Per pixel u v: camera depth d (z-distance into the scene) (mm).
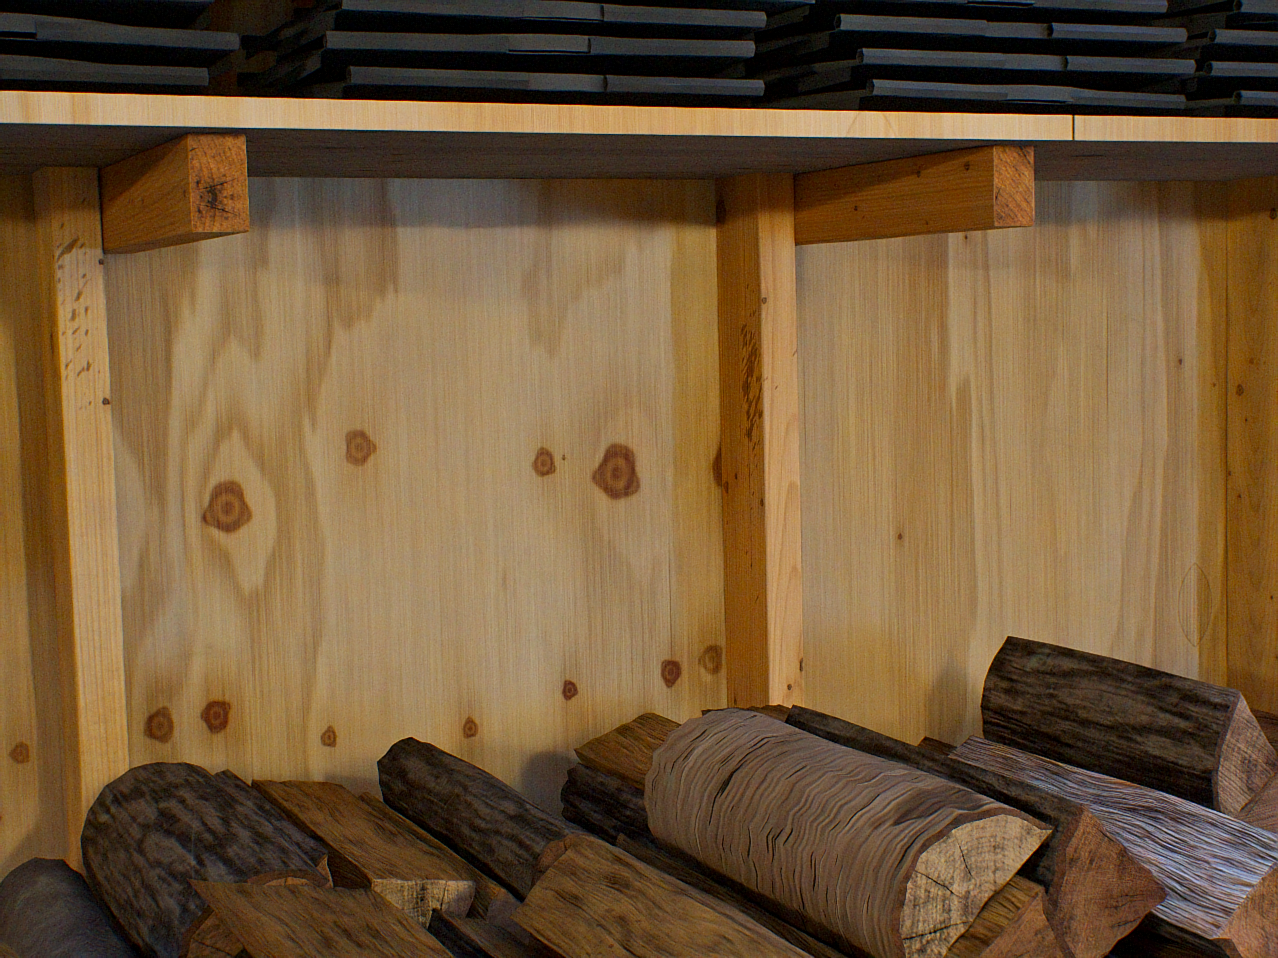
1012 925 1057
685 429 1873
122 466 1649
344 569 1737
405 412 1752
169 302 1656
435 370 1761
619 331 1837
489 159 1547
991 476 2029
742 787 1233
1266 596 2117
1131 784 1290
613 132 1350
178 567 1674
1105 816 1279
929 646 2010
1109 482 2095
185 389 1667
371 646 1753
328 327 1716
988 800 1099
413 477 1759
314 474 1720
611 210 1825
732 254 1844
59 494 1578
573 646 1838
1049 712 1808
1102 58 1548
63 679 1619
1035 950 1065
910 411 1981
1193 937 1154
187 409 1669
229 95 1666
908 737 2007
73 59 1306
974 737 1449
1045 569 2066
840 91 1628
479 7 1320
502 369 1789
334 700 1742
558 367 1812
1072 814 1104
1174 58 1640
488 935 1265
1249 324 2115
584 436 1828
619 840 1334
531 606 1817
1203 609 2162
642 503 1859
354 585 1742
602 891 1187
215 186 1269
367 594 1748
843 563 1959
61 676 1627
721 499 1895
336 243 1714
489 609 1799
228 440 1685
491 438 1789
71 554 1551
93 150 1381
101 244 1545
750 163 1665
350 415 1730
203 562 1683
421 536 1766
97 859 1481
